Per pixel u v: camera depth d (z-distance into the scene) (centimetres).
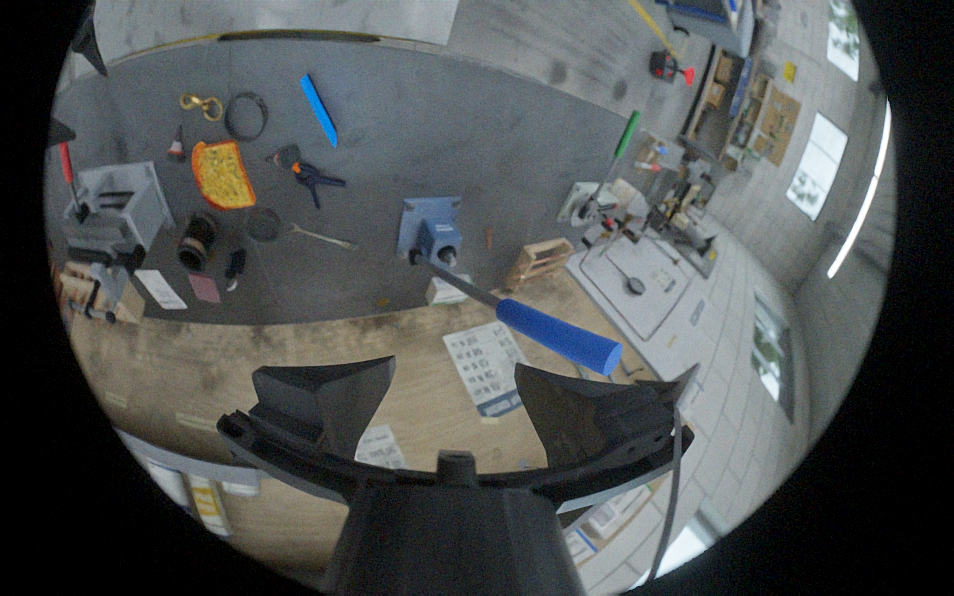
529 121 50.8
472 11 109.2
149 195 18.1
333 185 39.7
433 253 48.1
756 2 126.3
